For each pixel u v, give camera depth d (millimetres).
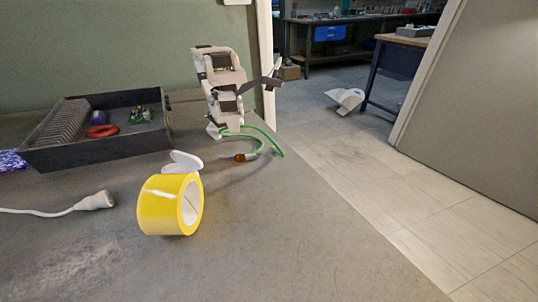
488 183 1370
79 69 709
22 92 694
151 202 288
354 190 1476
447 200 1393
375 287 282
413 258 1096
